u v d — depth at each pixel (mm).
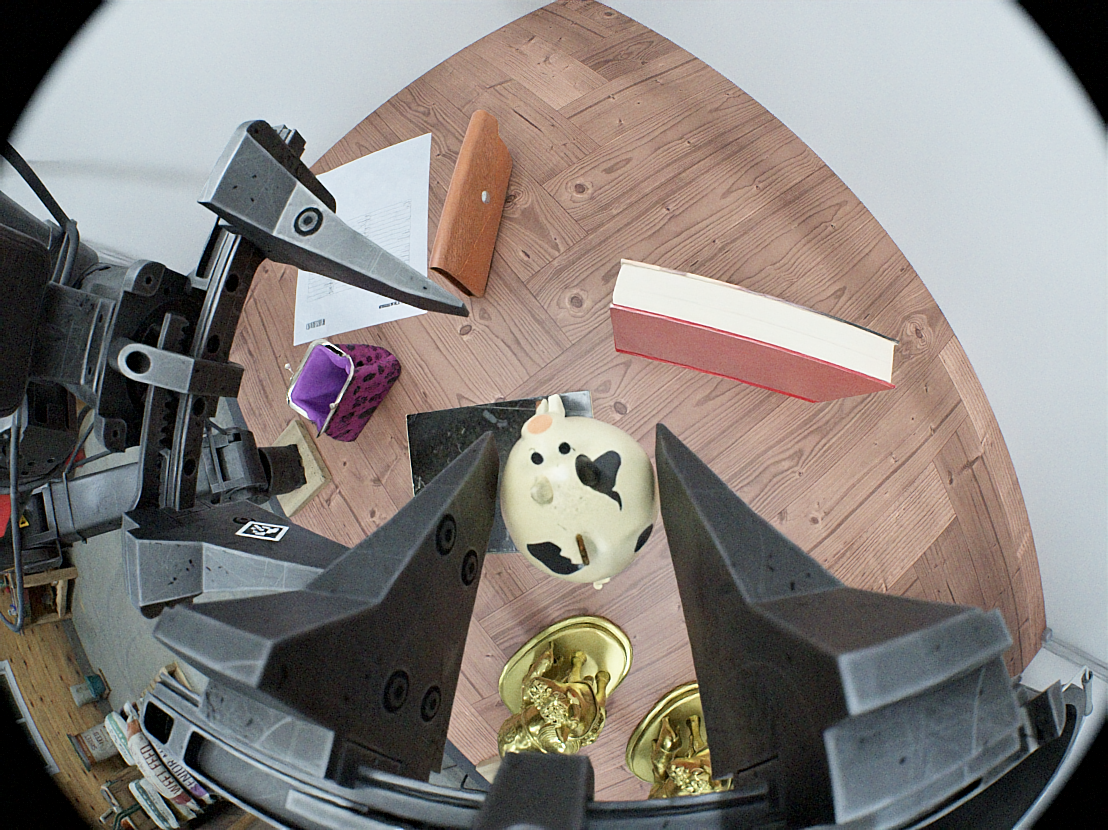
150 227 349
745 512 66
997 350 288
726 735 56
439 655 72
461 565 83
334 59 359
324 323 478
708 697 66
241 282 101
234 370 104
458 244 355
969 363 346
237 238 93
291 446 450
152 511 82
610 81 430
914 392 363
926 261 334
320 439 474
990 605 321
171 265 432
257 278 508
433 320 453
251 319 505
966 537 340
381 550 66
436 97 470
